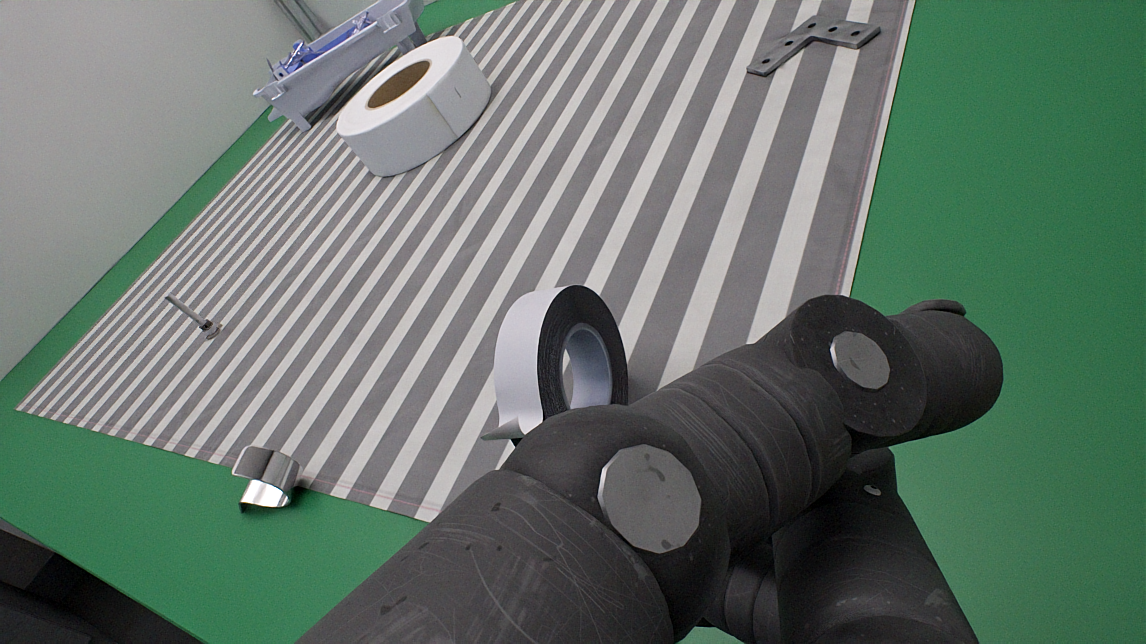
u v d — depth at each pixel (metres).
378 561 0.339
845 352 0.095
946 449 0.241
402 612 0.060
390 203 0.623
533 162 0.537
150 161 0.994
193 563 0.414
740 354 0.095
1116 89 0.307
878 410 0.092
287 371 0.511
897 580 0.082
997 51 0.361
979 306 0.270
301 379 0.493
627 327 0.360
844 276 0.311
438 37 0.907
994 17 0.380
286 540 0.385
